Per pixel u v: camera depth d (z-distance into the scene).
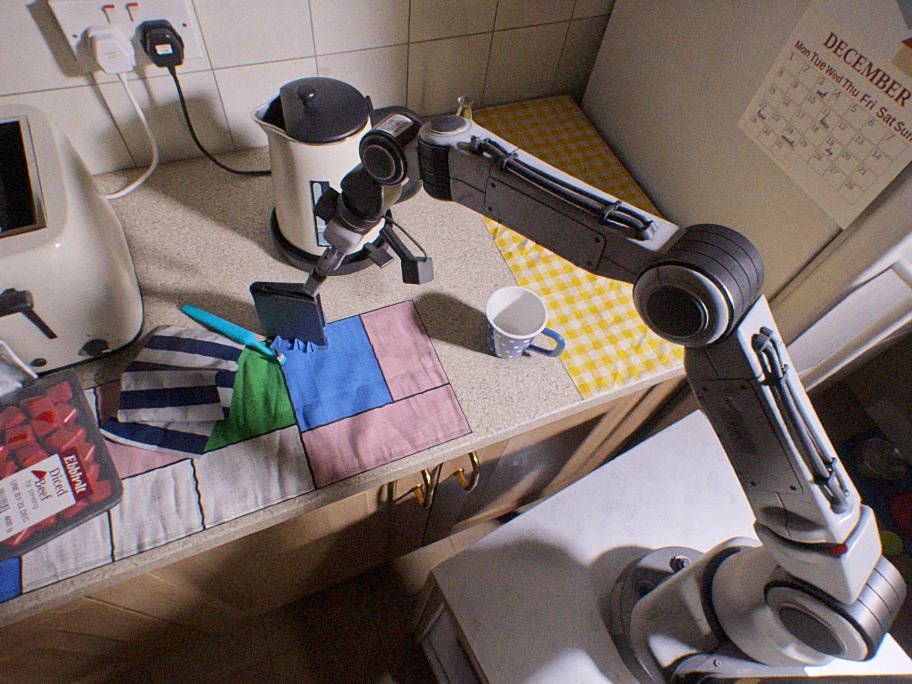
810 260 0.763
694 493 0.802
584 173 0.996
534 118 1.062
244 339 0.730
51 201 0.603
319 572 1.143
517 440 0.915
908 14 0.577
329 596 1.428
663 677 0.520
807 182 0.722
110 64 0.709
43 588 0.583
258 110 0.682
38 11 0.688
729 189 0.838
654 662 0.525
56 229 0.585
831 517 0.394
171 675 1.311
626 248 0.378
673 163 0.927
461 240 0.887
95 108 0.803
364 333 0.778
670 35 0.861
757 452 0.400
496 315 0.778
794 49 0.691
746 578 0.520
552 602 0.708
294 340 0.756
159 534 0.619
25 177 0.712
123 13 0.694
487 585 0.710
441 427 0.718
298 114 0.668
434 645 1.261
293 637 1.374
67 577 0.589
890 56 0.601
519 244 0.894
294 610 1.404
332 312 0.792
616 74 0.995
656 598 0.548
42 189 0.609
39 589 0.582
